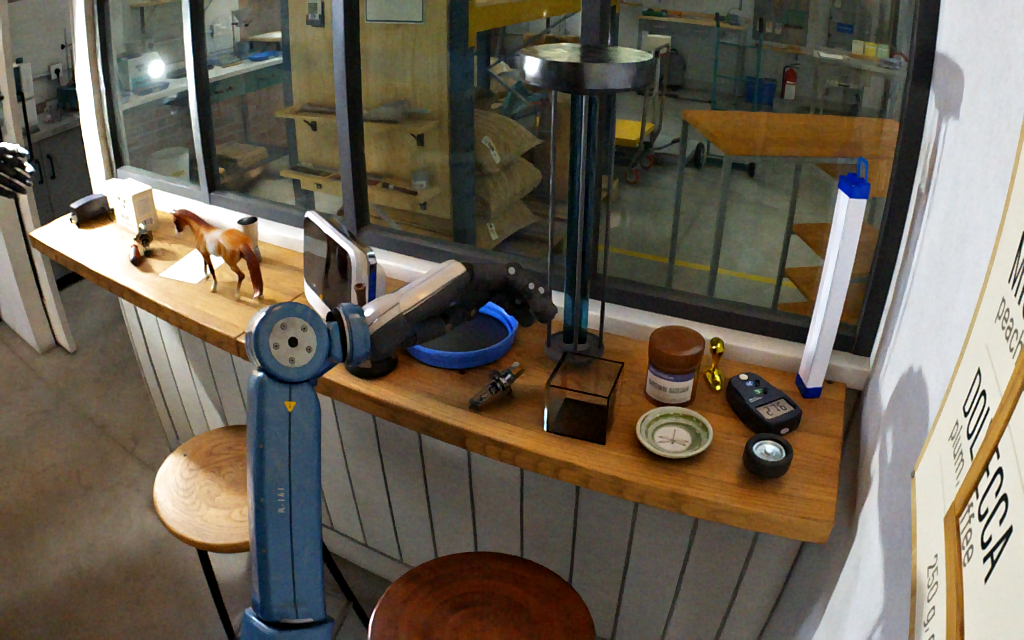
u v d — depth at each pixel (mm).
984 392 325
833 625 582
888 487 565
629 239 3838
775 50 7271
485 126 3111
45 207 2750
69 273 3000
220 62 4095
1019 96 381
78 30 1375
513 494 1276
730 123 2441
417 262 1167
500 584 884
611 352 981
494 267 720
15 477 1671
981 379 337
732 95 7799
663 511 1139
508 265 729
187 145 4307
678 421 817
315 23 2629
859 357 911
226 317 1013
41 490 1658
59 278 2891
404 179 2776
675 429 806
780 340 959
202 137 1324
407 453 1361
